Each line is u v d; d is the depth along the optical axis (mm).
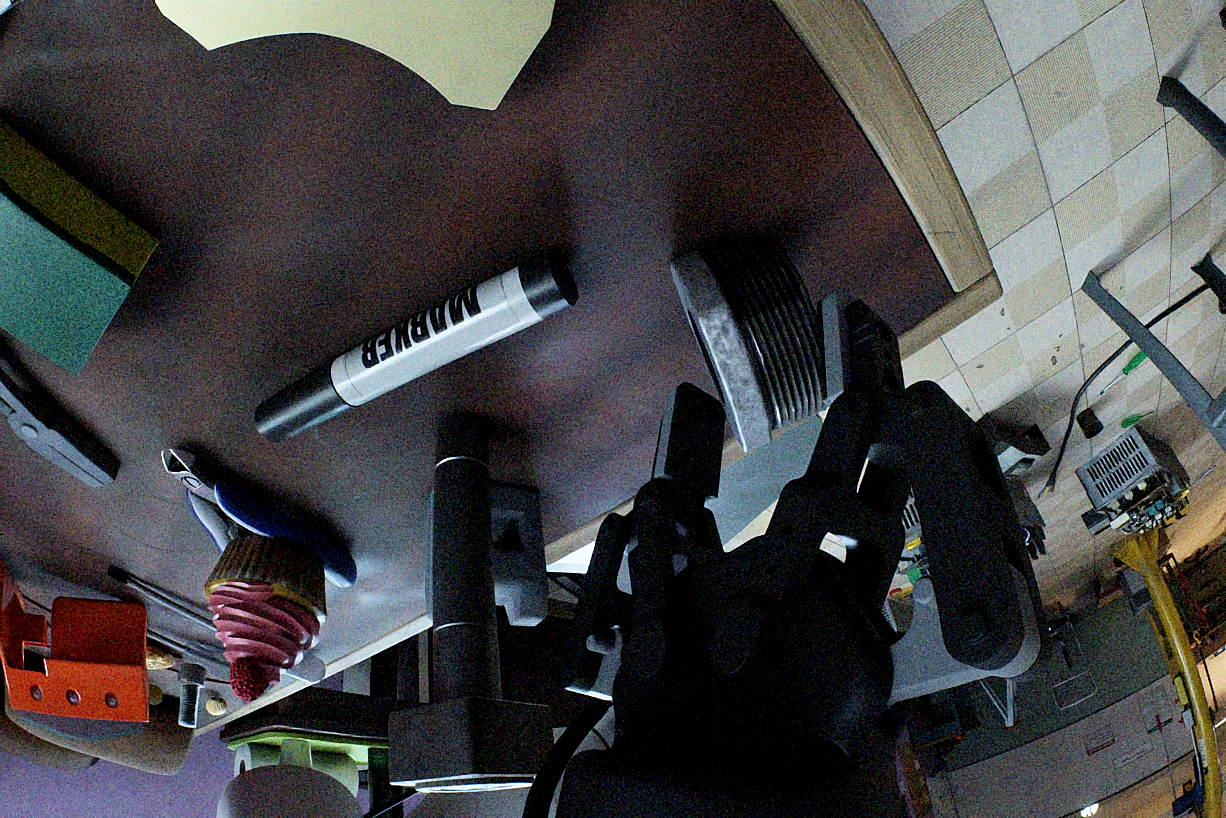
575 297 179
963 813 4602
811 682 102
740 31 133
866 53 139
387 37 109
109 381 187
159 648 424
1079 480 1912
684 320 215
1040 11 557
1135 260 963
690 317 193
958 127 706
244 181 142
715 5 127
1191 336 1244
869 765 90
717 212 179
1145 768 3471
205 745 1183
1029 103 674
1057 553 2786
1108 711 4051
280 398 197
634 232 181
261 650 234
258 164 140
